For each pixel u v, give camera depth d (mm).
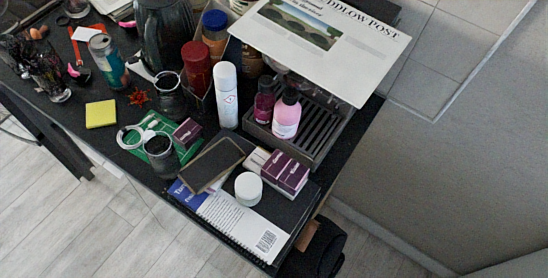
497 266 1322
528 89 801
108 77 971
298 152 886
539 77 768
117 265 1668
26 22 1131
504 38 743
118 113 995
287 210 842
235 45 921
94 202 1809
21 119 1317
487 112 906
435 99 961
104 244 1711
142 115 996
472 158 1048
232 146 883
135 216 1783
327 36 704
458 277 1576
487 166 1037
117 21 1163
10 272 1634
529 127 868
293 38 698
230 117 928
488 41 767
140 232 1746
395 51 691
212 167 853
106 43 899
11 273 1632
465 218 1276
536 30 705
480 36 769
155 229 1756
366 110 1035
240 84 1062
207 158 864
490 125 929
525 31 718
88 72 1042
